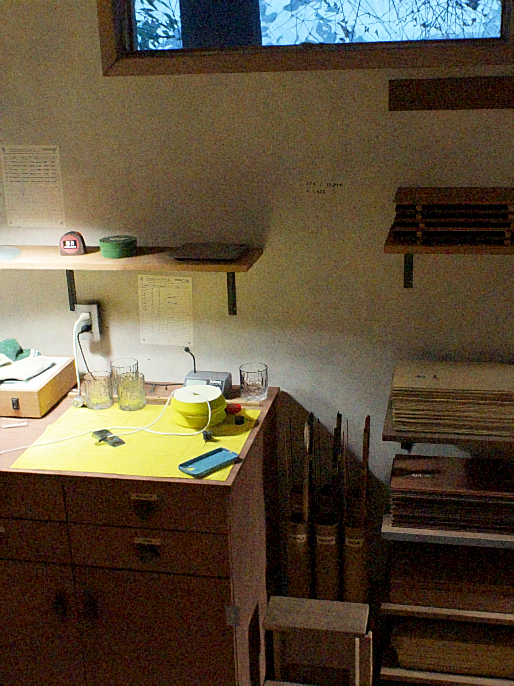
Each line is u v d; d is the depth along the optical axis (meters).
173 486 2.203
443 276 2.568
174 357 2.822
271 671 2.890
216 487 2.179
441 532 2.534
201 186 2.627
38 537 2.354
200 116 2.561
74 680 2.486
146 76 2.556
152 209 2.680
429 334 2.631
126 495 2.257
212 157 2.592
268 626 2.472
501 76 2.367
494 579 2.590
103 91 2.595
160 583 2.322
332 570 2.687
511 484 2.522
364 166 2.513
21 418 2.607
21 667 2.509
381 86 2.436
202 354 2.799
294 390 2.775
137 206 2.686
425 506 2.531
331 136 2.505
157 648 2.392
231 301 2.714
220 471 2.237
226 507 2.209
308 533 2.677
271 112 2.517
